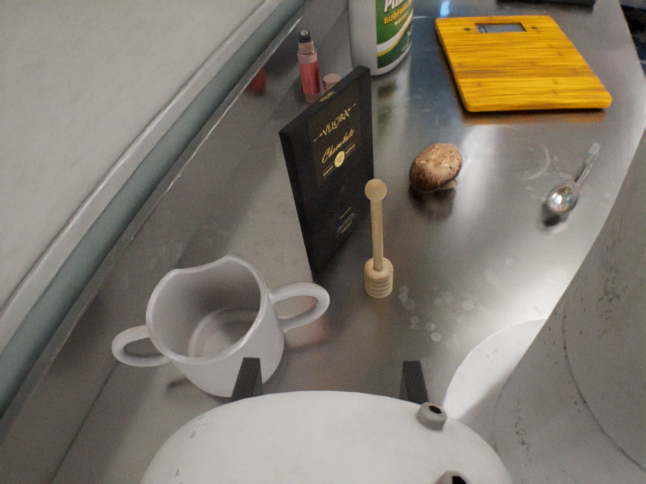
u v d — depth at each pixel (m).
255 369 0.105
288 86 0.498
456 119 0.439
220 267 0.277
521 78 0.451
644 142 0.073
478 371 0.205
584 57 0.496
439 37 0.534
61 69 0.240
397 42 0.482
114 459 0.264
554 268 0.320
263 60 0.435
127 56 0.289
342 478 0.059
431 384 0.278
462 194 0.375
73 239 0.271
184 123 0.365
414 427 0.071
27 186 0.236
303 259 0.350
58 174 0.256
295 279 0.339
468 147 0.412
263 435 0.068
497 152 0.404
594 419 0.097
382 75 0.502
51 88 0.236
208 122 0.378
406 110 0.456
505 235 0.344
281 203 0.390
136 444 0.270
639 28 2.167
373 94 0.479
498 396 0.184
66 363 0.259
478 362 0.208
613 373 0.085
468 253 0.337
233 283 0.291
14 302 0.234
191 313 0.295
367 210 0.367
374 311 0.315
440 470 0.064
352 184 0.324
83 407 0.279
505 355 0.208
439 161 0.355
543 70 0.458
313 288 0.263
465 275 0.325
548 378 0.119
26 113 0.224
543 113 0.434
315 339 0.306
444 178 0.352
